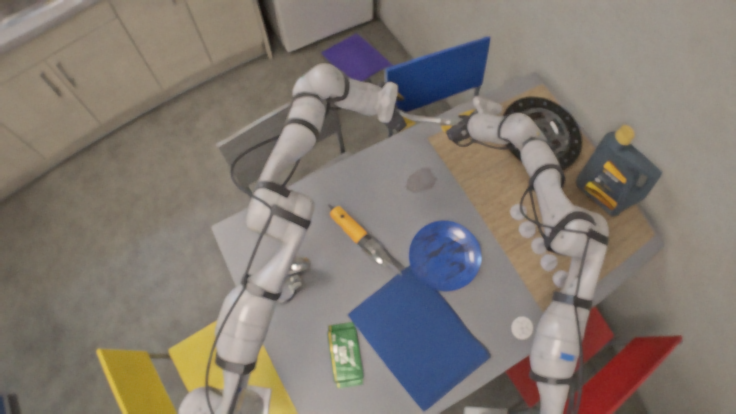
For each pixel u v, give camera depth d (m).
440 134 1.311
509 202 1.228
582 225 0.693
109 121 2.109
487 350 1.072
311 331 1.091
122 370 1.016
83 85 1.739
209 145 2.134
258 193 0.705
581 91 1.277
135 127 2.184
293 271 1.132
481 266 1.157
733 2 0.671
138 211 1.995
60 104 1.735
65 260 1.890
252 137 1.259
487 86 1.794
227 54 2.136
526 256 1.167
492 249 1.175
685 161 0.990
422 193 1.237
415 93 1.450
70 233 1.946
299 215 0.715
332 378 1.046
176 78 2.076
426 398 1.009
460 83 1.508
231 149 1.241
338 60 2.330
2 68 1.394
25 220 1.970
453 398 1.026
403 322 1.095
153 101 2.192
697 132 0.909
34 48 1.417
